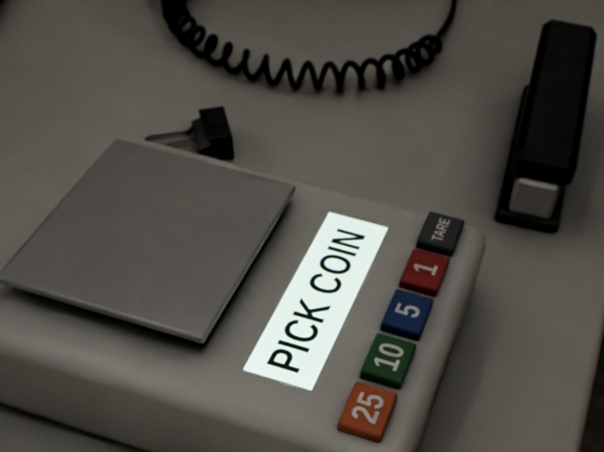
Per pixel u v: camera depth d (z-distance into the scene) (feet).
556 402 1.599
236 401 1.353
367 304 1.498
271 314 1.471
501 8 2.490
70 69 2.174
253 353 1.413
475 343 1.678
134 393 1.379
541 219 1.877
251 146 2.022
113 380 1.380
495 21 2.443
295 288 1.510
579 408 1.593
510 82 2.254
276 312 1.472
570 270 1.822
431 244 1.582
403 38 2.358
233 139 2.034
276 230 1.603
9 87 2.111
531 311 1.741
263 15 2.390
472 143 2.079
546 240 1.877
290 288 1.510
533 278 1.801
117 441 1.471
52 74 2.156
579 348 1.686
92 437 1.491
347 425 1.317
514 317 1.728
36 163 1.938
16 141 1.983
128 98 2.112
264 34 2.329
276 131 2.064
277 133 2.059
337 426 1.325
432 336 1.461
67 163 1.944
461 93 2.209
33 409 1.481
